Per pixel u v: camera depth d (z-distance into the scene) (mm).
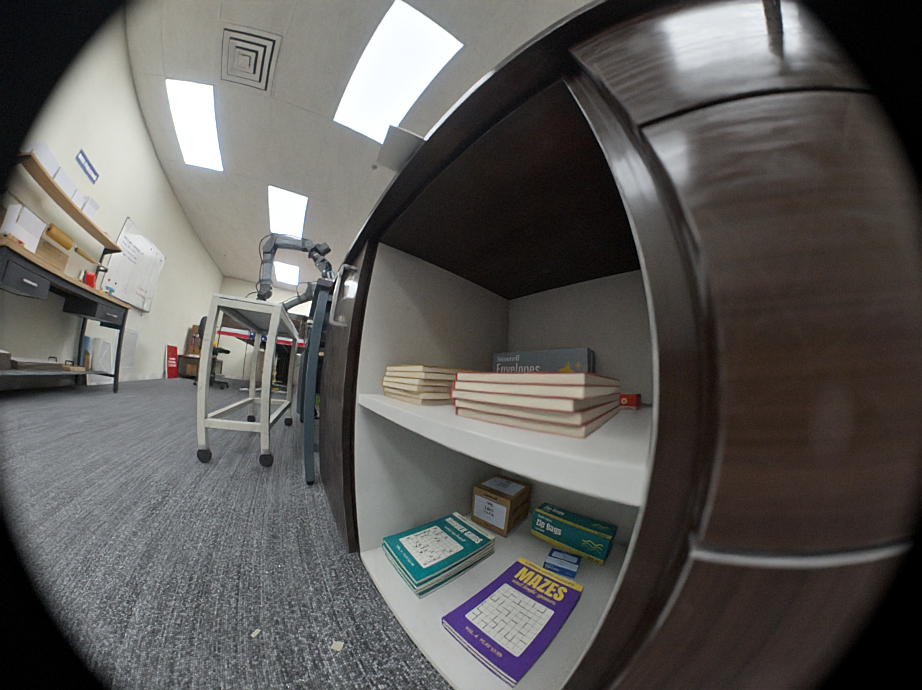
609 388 196
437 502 459
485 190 265
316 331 762
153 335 1451
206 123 617
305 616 187
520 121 155
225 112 642
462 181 251
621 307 429
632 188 75
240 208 1893
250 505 437
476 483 551
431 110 1207
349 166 1729
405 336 436
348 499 343
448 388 312
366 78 847
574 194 246
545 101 128
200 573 144
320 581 283
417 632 168
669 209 62
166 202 1021
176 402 1053
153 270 1204
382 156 237
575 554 329
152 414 647
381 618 234
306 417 713
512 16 428
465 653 139
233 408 877
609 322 449
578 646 129
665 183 55
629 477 71
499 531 426
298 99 859
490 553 354
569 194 249
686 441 55
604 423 175
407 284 444
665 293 66
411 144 221
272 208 2083
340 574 321
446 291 516
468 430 151
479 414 198
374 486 364
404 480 409
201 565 162
